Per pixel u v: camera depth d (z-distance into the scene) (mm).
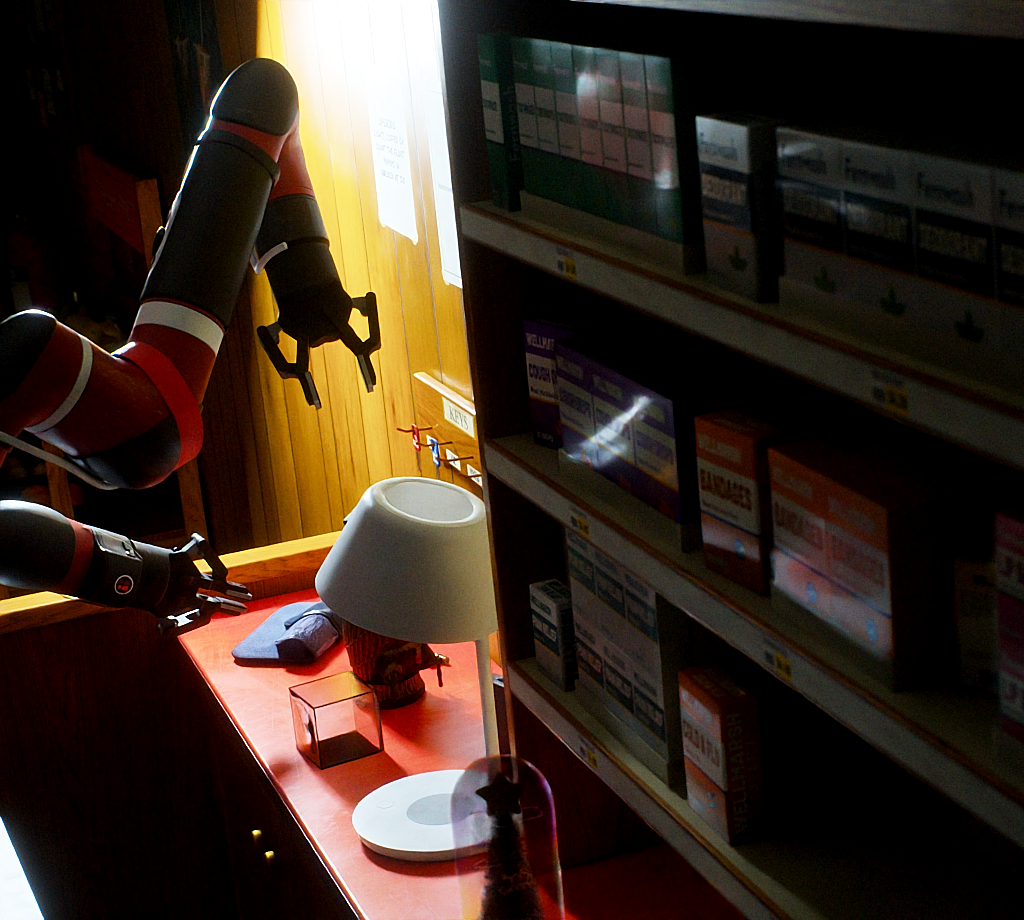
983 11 1039
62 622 2865
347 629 2519
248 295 3670
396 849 2132
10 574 2331
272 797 2379
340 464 3250
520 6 1868
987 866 1526
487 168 1892
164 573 2434
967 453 1445
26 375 1929
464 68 1863
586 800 2078
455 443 2577
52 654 2871
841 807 1651
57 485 4327
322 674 2656
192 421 2062
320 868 2184
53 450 4307
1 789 2889
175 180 4126
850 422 1600
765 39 1616
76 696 2896
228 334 3905
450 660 2659
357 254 2922
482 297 1919
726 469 1497
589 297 1956
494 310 1926
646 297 1515
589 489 1764
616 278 1563
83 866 2957
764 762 1743
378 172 2735
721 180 1404
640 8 1828
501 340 1935
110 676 2907
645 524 1656
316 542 2979
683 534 1592
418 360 2730
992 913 1472
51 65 5403
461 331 2530
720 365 1808
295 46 3035
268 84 2196
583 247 1625
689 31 1743
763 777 1601
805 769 1723
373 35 2651
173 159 4104
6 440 1912
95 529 2394
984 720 1254
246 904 2879
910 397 1178
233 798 2815
